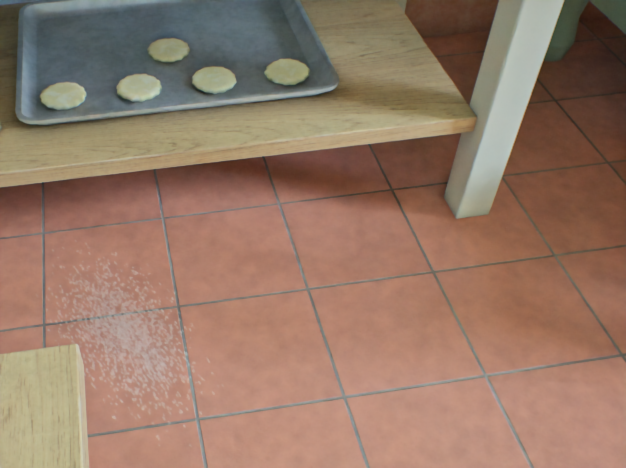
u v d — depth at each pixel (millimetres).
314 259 862
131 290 835
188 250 876
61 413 585
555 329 784
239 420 716
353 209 920
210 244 883
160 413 724
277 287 833
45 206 935
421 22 1172
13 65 902
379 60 892
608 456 682
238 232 896
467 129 820
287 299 821
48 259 871
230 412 723
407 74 870
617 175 953
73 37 938
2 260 872
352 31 940
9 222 916
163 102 836
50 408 589
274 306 814
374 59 894
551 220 899
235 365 761
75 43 928
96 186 960
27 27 943
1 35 951
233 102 814
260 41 922
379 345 775
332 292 827
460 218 904
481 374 747
